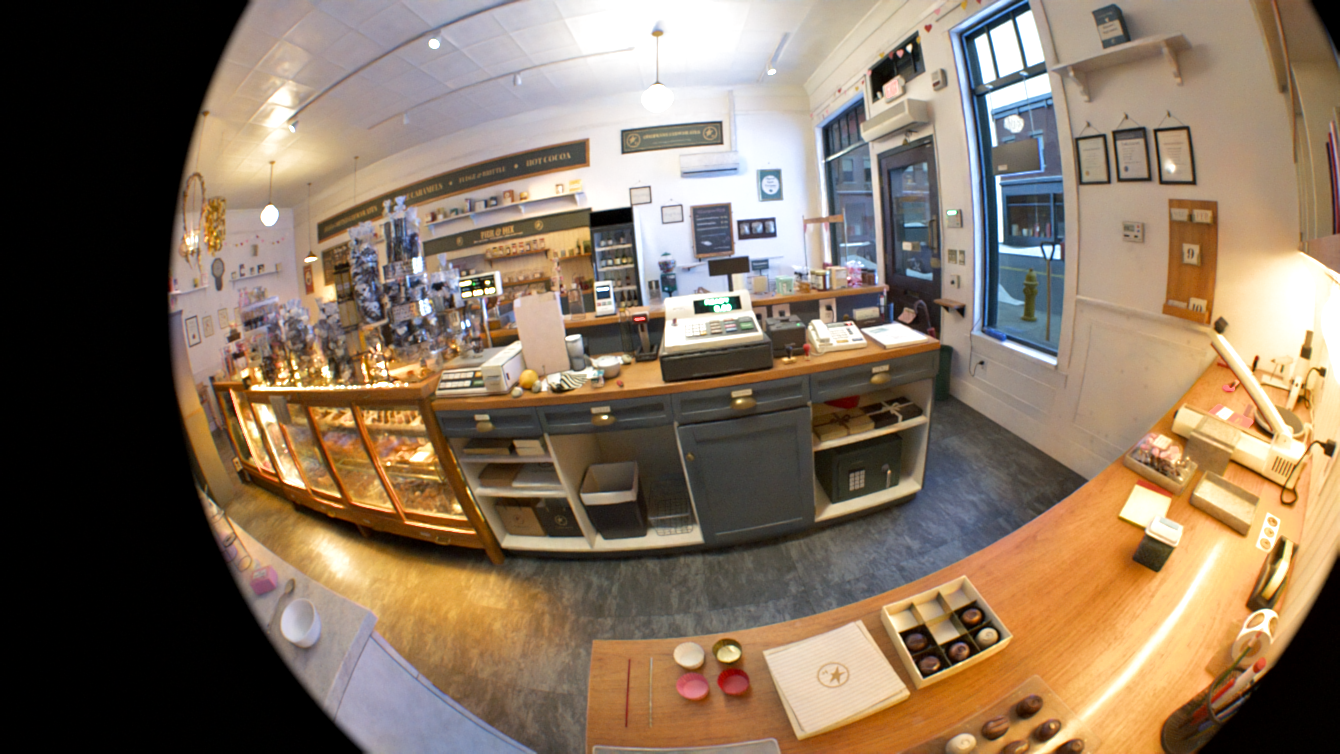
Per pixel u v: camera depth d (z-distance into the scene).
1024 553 0.429
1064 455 1.732
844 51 3.811
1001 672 0.244
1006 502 1.579
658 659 0.322
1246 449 0.316
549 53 2.908
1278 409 0.335
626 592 1.231
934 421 2.557
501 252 4.523
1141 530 0.358
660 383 1.310
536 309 1.351
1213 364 0.761
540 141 4.496
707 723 0.232
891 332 1.664
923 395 1.670
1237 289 0.702
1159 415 1.117
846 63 3.927
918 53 2.834
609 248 4.557
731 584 1.322
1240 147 0.561
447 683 0.463
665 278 4.963
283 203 2.350
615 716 0.220
